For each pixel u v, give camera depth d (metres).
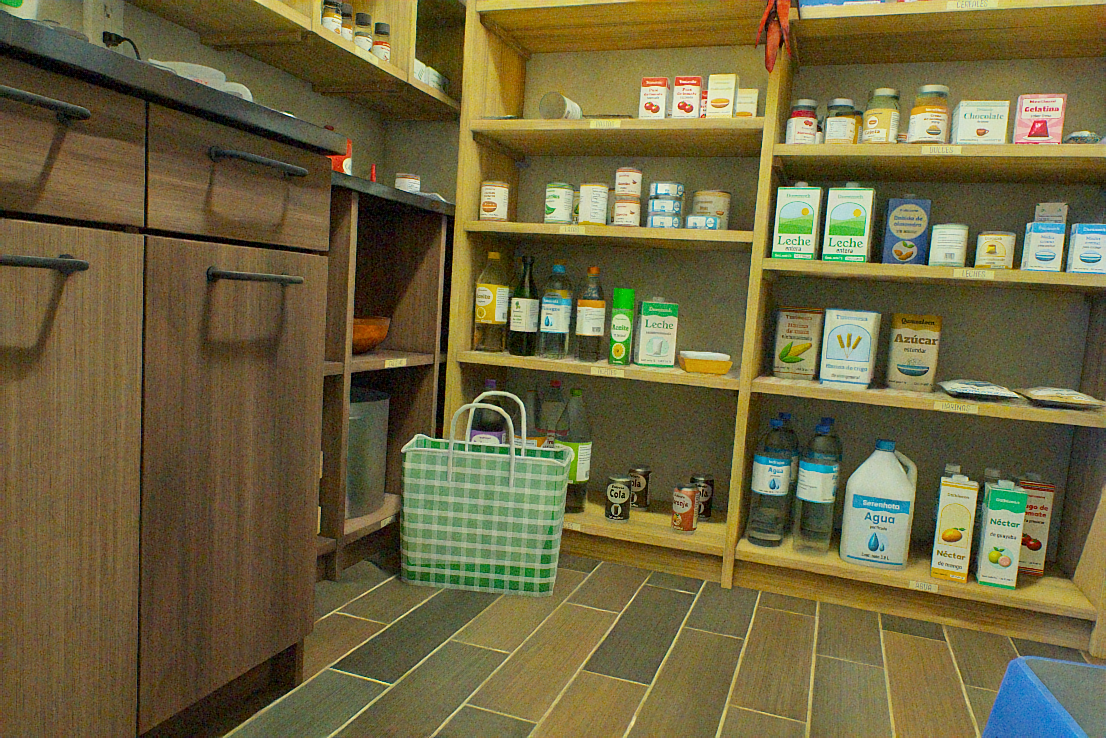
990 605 1.748
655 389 2.307
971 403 1.709
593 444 2.385
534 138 2.115
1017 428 1.996
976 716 1.373
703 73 2.195
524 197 2.402
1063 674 1.054
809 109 1.877
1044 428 1.976
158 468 0.966
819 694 1.413
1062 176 1.824
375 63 1.950
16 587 0.809
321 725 1.204
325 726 1.202
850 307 2.110
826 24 1.792
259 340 1.111
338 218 1.708
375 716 1.239
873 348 1.831
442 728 1.218
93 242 0.852
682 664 1.493
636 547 2.017
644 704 1.334
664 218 1.954
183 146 0.953
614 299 2.019
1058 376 1.957
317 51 1.867
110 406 0.893
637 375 1.957
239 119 1.002
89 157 0.838
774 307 2.176
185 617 1.032
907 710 1.377
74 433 0.854
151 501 0.961
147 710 0.988
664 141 2.036
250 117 1.019
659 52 2.232
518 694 1.338
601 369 1.987
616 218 2.005
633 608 1.750
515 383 2.458
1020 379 1.986
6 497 0.790
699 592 1.878
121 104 0.867
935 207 2.023
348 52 1.857
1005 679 1.091
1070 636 1.699
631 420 2.339
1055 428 1.968
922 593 1.794
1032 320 1.968
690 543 1.942
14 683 0.818
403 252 2.123
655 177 2.262
